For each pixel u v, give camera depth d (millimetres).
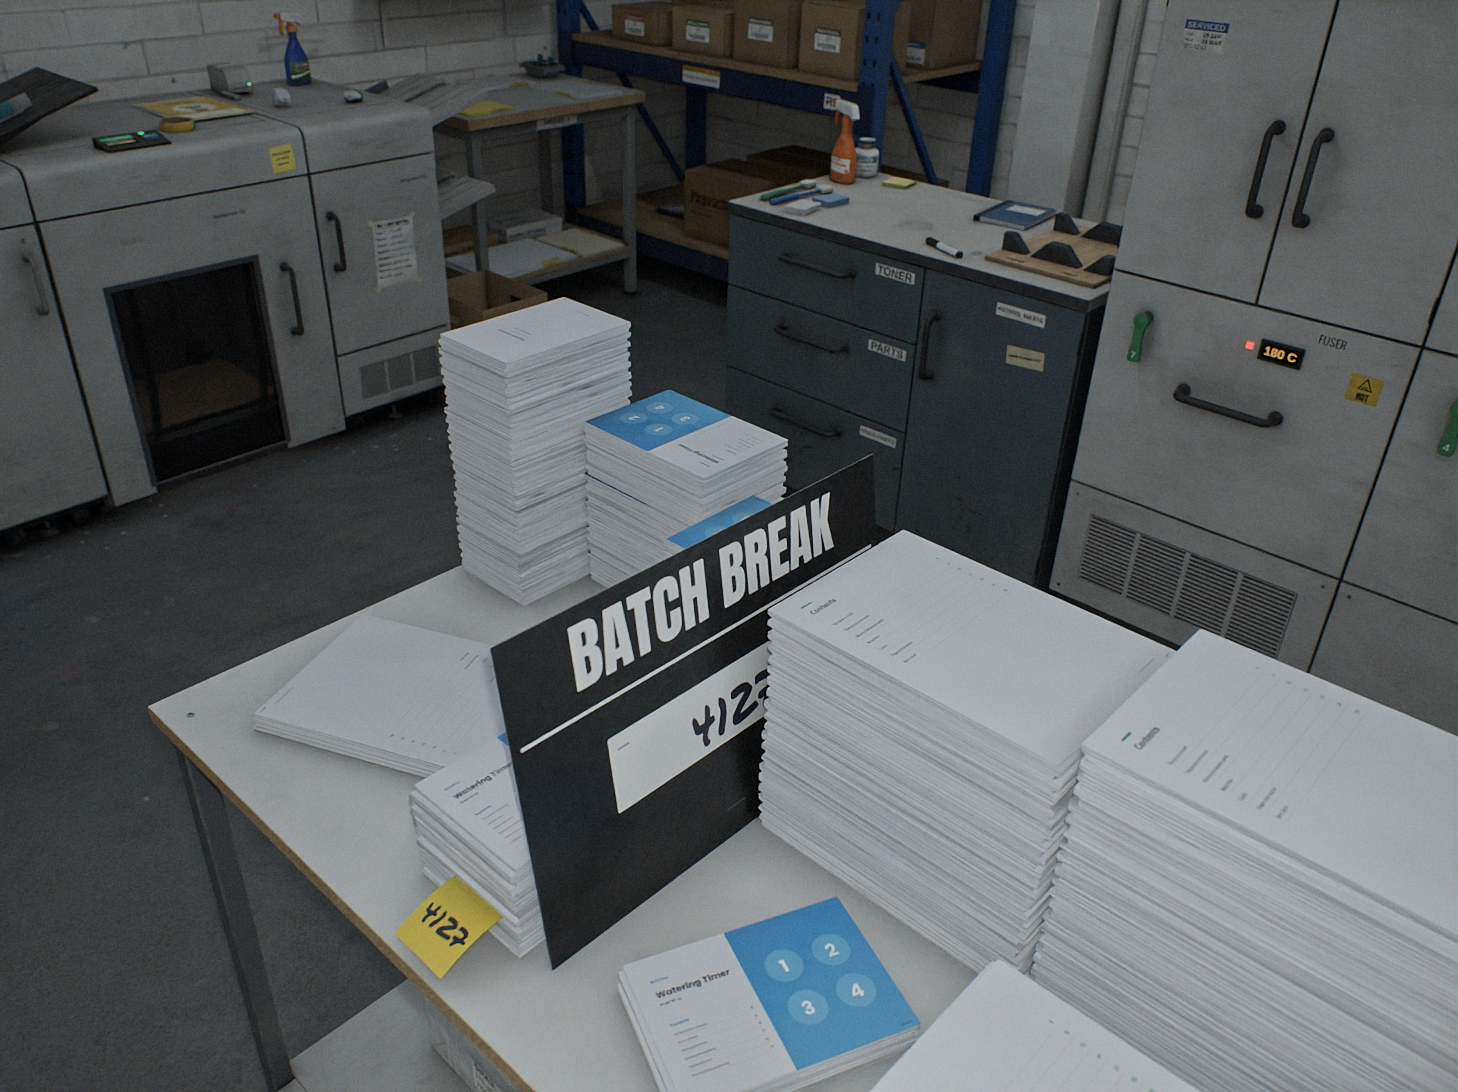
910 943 1088
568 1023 1005
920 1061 822
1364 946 780
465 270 4728
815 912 1078
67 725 2651
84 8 3847
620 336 1489
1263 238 2349
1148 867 878
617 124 5671
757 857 1175
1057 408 2809
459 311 4111
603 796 1046
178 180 3190
